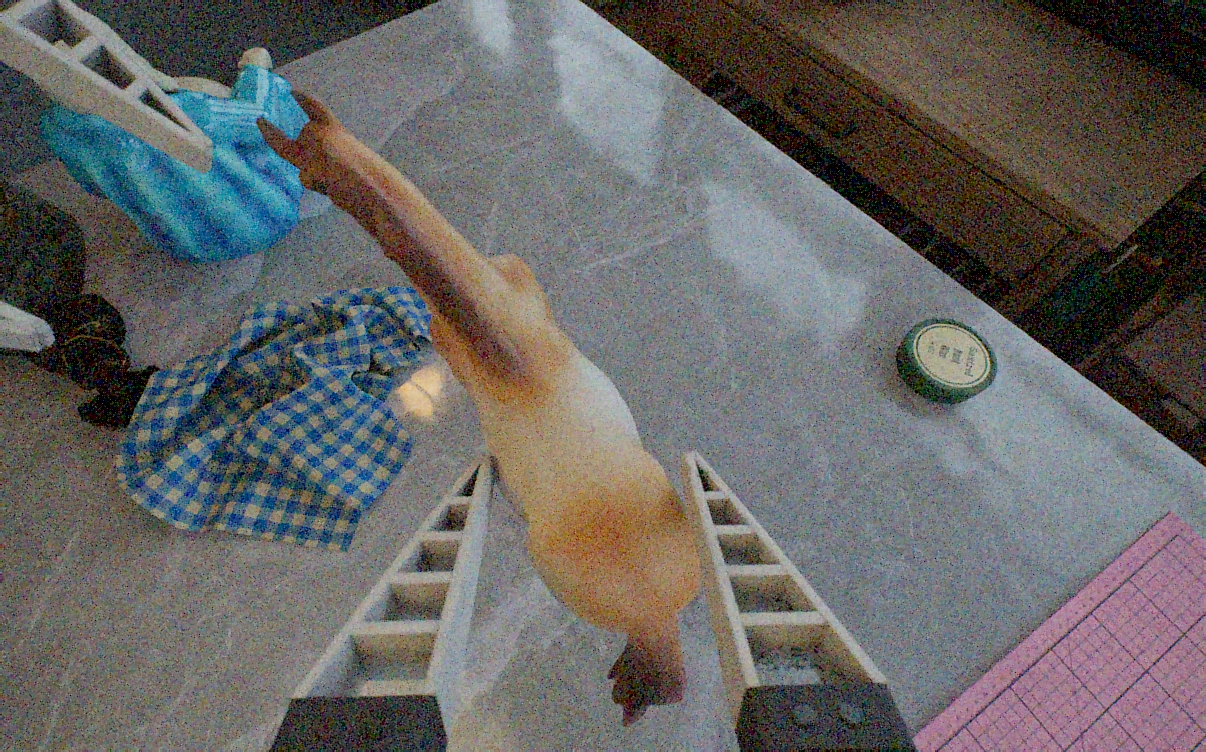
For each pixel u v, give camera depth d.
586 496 0.164
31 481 0.525
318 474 0.504
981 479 0.527
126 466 0.513
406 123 0.753
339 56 0.820
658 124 0.753
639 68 0.807
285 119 0.635
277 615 0.472
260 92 0.585
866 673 0.115
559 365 0.176
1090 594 0.477
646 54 0.822
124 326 0.594
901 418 0.555
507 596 0.479
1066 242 0.760
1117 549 0.497
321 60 0.815
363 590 0.481
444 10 0.872
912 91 0.829
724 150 0.730
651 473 0.170
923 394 0.558
